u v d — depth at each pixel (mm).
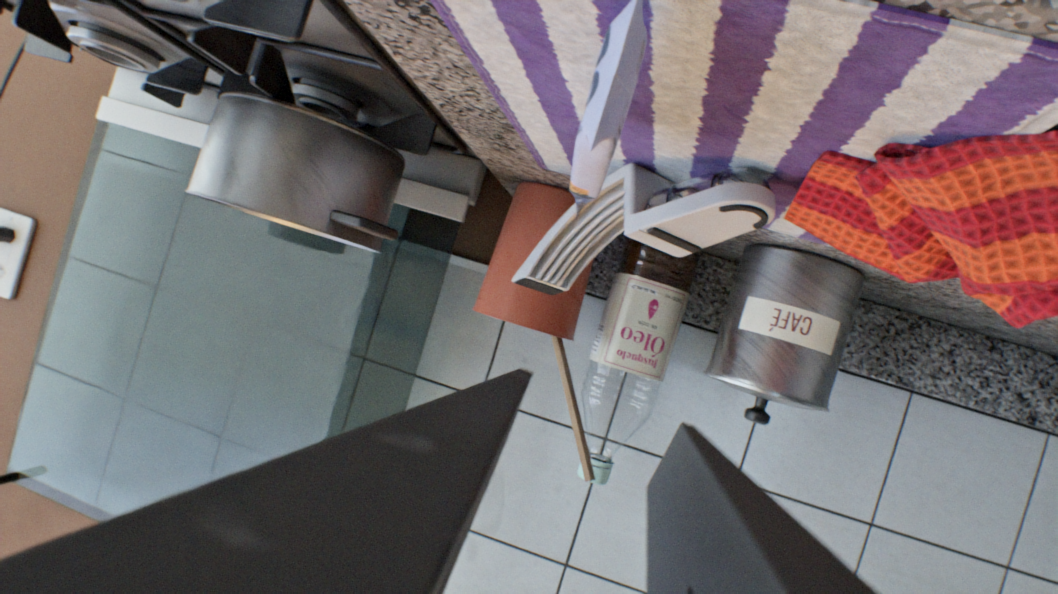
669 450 77
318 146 549
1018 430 703
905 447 720
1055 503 693
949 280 514
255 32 377
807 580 51
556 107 388
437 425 55
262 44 517
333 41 478
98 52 678
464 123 501
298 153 544
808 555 55
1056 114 219
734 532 57
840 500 727
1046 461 697
